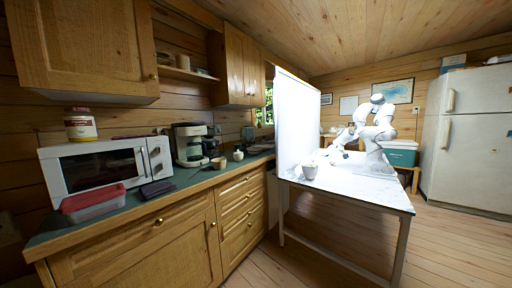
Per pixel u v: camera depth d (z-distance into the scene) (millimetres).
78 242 393
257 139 1986
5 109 567
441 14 1219
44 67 482
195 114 1274
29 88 470
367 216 1577
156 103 1031
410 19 1285
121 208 505
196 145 995
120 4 630
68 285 400
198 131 968
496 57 1308
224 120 1536
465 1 1068
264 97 1568
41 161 450
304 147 1668
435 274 937
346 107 2696
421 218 1480
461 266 967
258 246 1273
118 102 847
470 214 1469
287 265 1087
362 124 1228
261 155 1223
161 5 1034
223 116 1522
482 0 1054
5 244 558
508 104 1215
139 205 522
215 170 888
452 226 1335
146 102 906
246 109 1801
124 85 663
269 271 1049
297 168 1326
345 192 853
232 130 1636
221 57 1168
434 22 1330
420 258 1059
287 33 1449
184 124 905
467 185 1442
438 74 1884
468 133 1398
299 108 1470
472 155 1397
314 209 1764
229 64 1157
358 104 2553
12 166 588
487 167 1340
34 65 465
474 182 1407
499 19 1277
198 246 753
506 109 1226
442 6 1124
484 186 1365
